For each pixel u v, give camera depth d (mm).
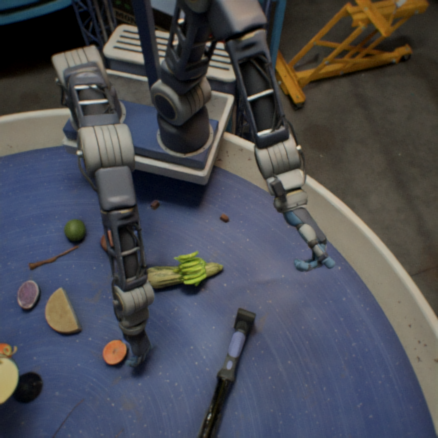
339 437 959
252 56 623
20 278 1143
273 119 663
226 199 1281
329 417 980
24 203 1264
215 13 611
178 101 902
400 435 963
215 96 1224
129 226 779
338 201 1142
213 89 1235
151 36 991
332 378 1023
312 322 1093
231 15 591
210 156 1113
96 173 731
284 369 1032
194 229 1227
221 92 1237
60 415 974
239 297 1124
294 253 1192
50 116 1296
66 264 1166
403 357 1051
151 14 959
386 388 1013
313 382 1018
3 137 1312
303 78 2590
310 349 1058
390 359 1048
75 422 967
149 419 972
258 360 1042
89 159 713
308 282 1149
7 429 958
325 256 669
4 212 1248
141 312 875
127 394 999
